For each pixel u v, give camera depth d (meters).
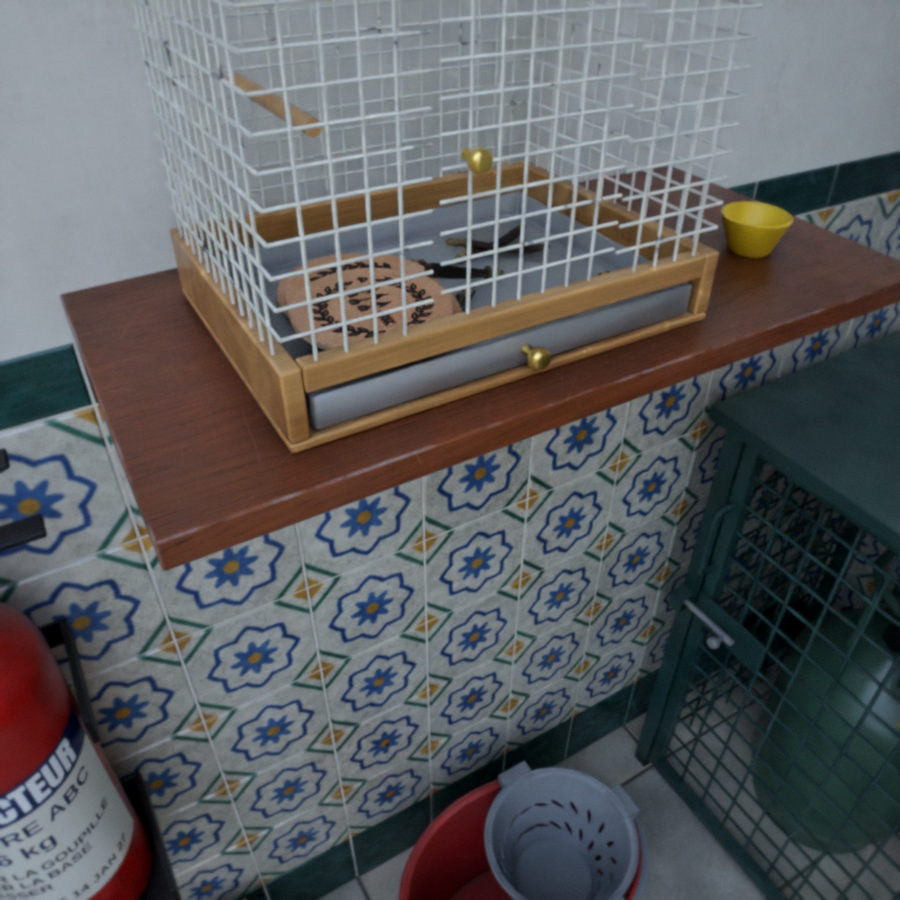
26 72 0.473
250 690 0.904
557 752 1.461
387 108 0.611
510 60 0.583
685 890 1.303
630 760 1.500
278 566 0.819
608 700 1.450
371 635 0.966
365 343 0.399
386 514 0.861
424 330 0.410
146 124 0.527
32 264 0.537
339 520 0.828
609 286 0.460
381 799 1.209
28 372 0.574
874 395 1.013
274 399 0.401
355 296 0.476
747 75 0.787
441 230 0.620
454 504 0.912
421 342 0.410
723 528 1.083
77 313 0.533
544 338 0.460
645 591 1.285
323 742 1.042
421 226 0.610
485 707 1.218
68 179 0.520
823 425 0.958
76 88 0.493
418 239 0.607
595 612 1.234
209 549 0.372
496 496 0.944
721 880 1.315
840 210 0.993
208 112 0.357
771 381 1.132
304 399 0.391
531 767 1.437
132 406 0.442
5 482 0.611
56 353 0.578
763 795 1.404
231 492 0.382
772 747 1.311
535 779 1.174
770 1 0.749
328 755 1.064
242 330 0.417
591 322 0.473
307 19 0.543
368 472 0.399
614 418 0.982
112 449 0.647
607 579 1.196
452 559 0.967
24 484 0.620
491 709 1.232
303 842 1.160
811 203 0.953
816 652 1.223
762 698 1.614
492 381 0.453
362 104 0.326
